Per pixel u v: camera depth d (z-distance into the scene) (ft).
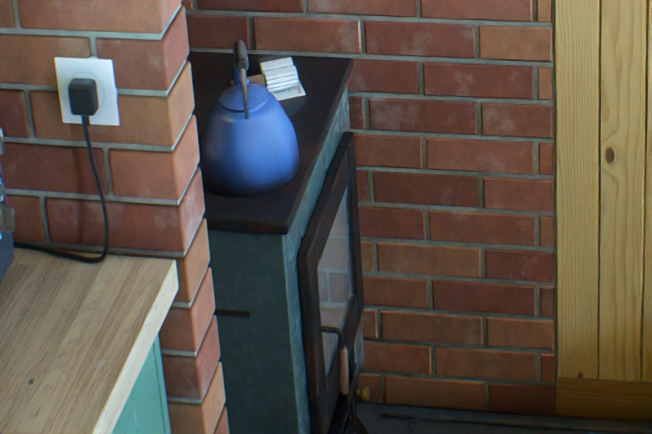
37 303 7.007
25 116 7.135
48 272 7.204
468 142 10.539
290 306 8.828
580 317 10.911
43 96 7.081
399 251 10.918
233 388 9.065
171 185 7.155
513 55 10.263
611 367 11.024
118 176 7.178
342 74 9.909
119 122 7.073
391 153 10.646
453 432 11.122
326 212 9.320
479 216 10.734
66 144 7.175
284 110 9.564
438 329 11.105
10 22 6.966
